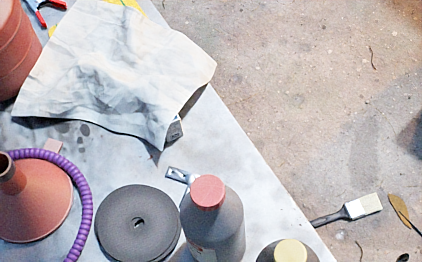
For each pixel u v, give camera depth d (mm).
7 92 1144
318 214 1809
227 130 1113
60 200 1053
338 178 1851
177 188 1073
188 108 1137
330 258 1005
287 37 2071
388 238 1766
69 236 1050
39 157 1087
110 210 1048
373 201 1796
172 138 1106
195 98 1145
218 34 2094
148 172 1089
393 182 1835
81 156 1111
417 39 2035
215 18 2122
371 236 1772
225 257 935
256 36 2081
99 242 1037
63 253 1038
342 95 1967
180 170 1082
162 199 1051
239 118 1957
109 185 1084
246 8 2131
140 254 1013
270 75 2014
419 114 1922
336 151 1888
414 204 1803
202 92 1149
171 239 1020
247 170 1079
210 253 908
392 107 1938
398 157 1867
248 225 1037
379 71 1994
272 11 2119
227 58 2052
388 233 1772
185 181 1073
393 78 1980
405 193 1818
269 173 1074
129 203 1052
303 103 1964
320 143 1903
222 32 2097
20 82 1145
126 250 1018
